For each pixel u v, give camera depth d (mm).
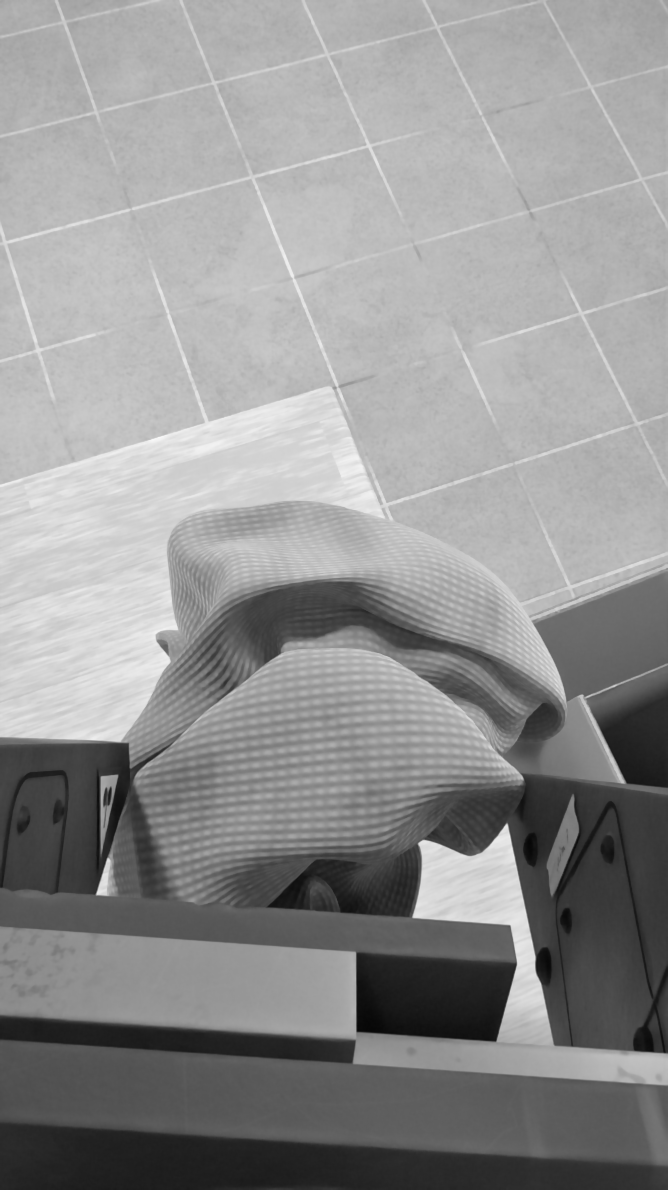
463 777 161
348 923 81
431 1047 78
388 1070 70
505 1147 66
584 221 1572
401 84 1645
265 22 1676
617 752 1017
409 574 179
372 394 1458
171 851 169
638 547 1397
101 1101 66
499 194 1582
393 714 162
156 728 191
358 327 1493
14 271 1501
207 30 1665
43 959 76
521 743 470
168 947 78
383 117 1622
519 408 1460
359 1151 65
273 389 1454
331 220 1553
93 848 161
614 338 1505
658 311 1524
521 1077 70
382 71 1652
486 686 184
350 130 1611
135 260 1515
